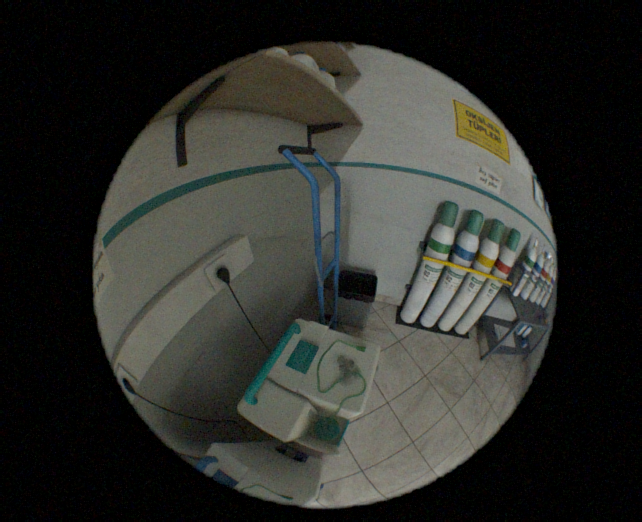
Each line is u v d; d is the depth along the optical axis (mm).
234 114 291
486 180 490
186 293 323
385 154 693
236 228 495
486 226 634
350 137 699
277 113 402
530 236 428
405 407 653
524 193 328
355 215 989
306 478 186
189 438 253
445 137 481
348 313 1057
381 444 498
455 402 581
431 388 710
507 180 389
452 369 772
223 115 261
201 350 422
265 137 456
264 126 425
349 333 1103
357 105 555
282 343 380
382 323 1155
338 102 338
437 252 742
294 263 937
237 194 453
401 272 1093
